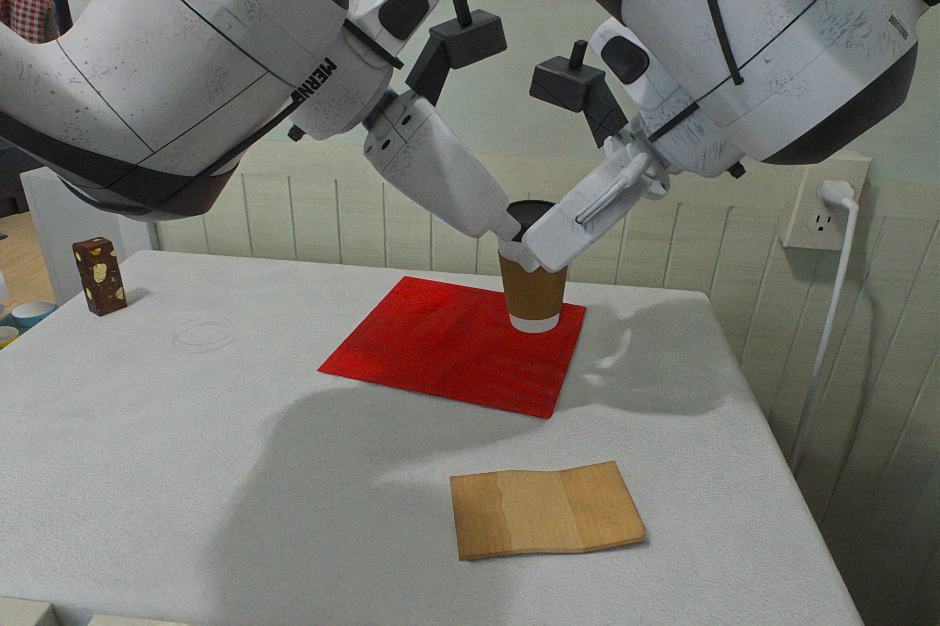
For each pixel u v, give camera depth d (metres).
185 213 0.350
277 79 0.332
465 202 0.427
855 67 0.301
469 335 0.687
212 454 0.515
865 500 1.024
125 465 0.501
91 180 0.312
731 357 0.675
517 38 0.761
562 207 0.440
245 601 0.402
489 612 0.401
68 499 0.468
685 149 0.438
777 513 0.483
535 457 0.527
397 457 0.521
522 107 0.797
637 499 0.490
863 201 0.809
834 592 0.424
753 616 0.406
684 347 0.687
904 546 1.059
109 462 0.503
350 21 0.404
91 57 0.304
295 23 0.316
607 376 0.634
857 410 0.949
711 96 0.339
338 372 0.618
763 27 0.303
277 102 0.347
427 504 0.478
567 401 0.595
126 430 0.536
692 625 0.399
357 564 0.429
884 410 0.945
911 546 1.058
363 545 0.442
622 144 0.494
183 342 0.657
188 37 0.301
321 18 0.324
